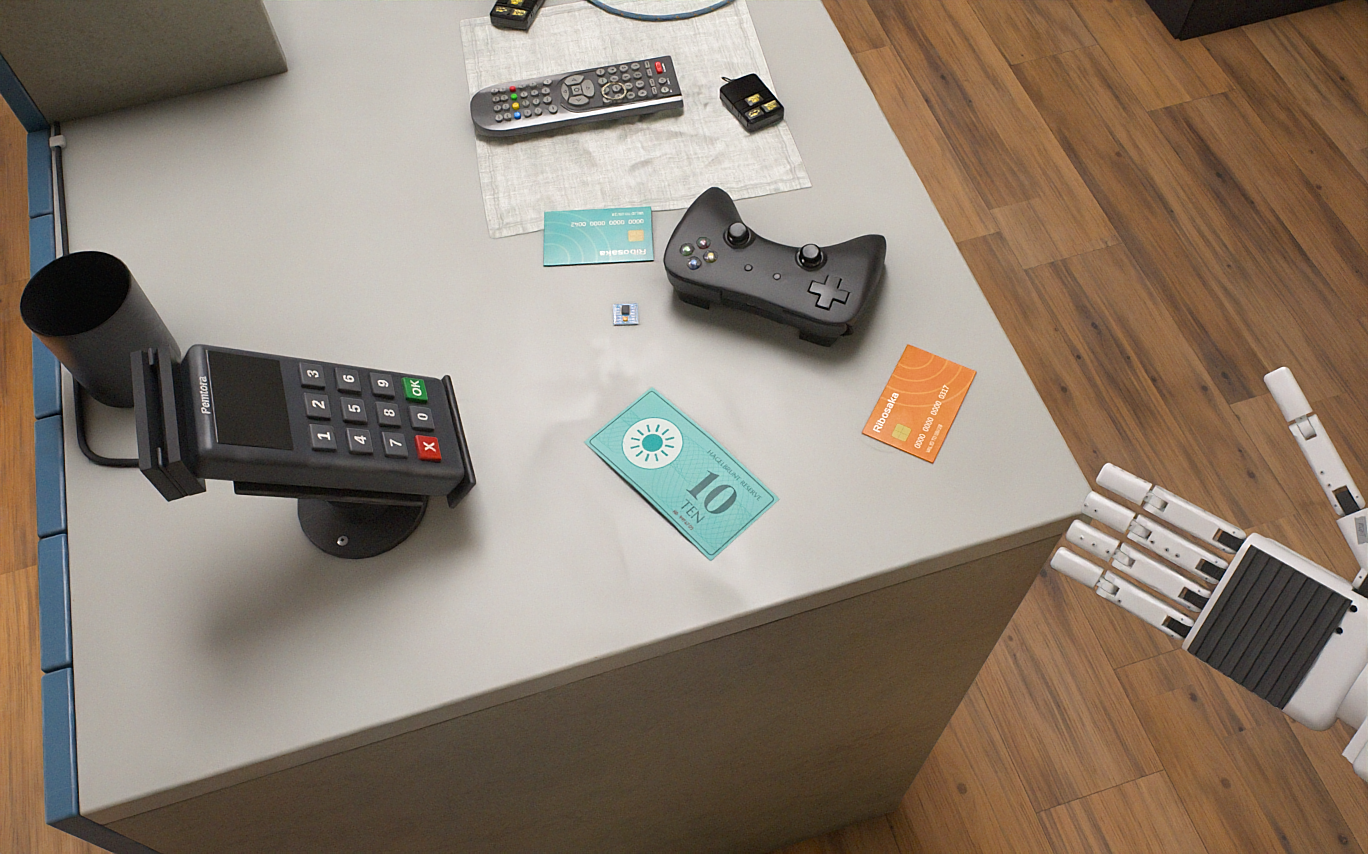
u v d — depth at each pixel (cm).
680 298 88.3
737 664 83.8
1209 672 165.0
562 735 85.3
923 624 89.3
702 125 97.7
